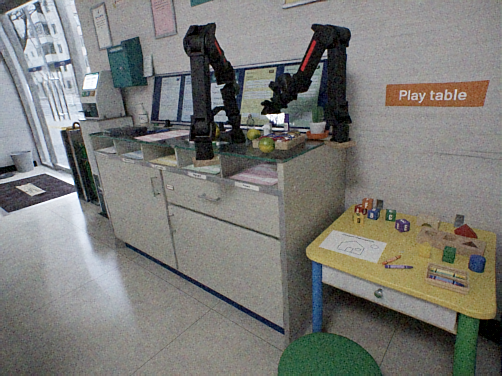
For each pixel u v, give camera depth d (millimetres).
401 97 1212
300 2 1344
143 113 2071
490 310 787
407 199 1320
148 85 2284
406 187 1308
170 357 1281
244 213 1195
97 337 1411
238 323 1439
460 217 1204
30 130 4756
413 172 1271
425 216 1211
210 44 947
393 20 1149
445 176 1197
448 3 1038
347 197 1503
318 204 1265
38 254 2183
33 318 1569
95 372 1240
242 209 1195
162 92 2122
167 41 2001
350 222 1290
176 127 1917
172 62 2033
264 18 1498
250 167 1328
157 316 1519
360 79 1295
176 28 1903
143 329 1442
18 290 1803
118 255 2100
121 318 1520
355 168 1430
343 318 1422
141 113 2069
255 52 1591
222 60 1097
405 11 1117
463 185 1166
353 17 1237
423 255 1016
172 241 1644
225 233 1313
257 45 1571
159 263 1947
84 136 2564
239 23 1600
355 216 1256
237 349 1299
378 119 1297
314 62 1131
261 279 1250
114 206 1987
